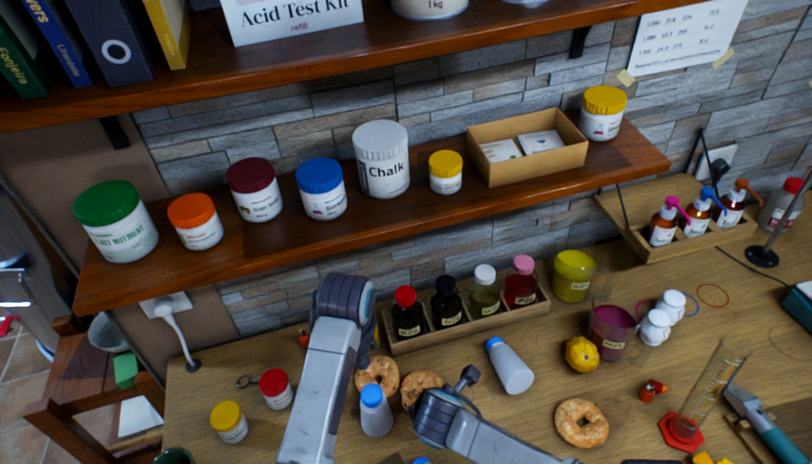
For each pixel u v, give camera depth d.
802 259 1.248
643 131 1.119
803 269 1.228
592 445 0.947
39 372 2.182
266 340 1.161
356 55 0.607
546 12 0.656
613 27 0.932
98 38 0.541
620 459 0.947
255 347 1.150
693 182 1.208
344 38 0.636
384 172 0.817
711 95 1.108
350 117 0.893
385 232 0.808
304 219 0.835
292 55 0.611
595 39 0.935
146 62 0.571
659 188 1.199
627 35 0.949
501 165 0.839
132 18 0.558
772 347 1.090
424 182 0.885
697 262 1.256
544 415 1.009
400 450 0.976
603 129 0.918
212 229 0.784
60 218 0.864
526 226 1.219
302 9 0.631
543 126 0.954
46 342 1.477
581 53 0.933
